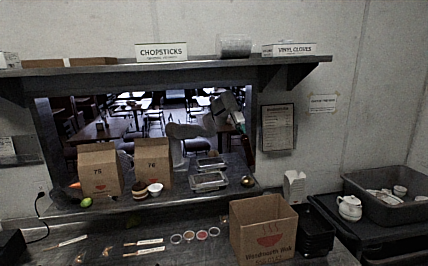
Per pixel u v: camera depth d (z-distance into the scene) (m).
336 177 1.633
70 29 1.098
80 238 1.253
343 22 1.292
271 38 1.258
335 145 1.545
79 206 1.194
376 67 1.411
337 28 1.297
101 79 1.189
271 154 1.490
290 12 1.230
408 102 1.528
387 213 1.225
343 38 1.321
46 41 1.098
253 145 1.444
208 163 1.567
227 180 1.290
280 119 1.392
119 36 1.140
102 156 1.227
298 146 1.503
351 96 1.444
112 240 1.238
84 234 1.290
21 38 1.079
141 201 1.214
